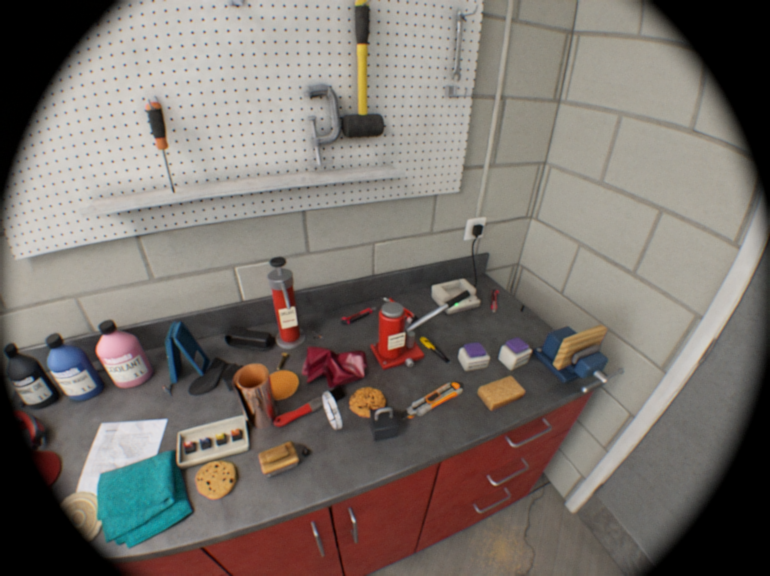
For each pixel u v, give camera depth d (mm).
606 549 1259
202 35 656
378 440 791
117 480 634
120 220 783
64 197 700
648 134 882
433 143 1012
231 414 833
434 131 992
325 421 829
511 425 836
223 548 662
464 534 1369
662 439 1000
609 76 940
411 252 1234
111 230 785
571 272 1254
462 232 1281
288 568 854
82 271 823
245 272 1021
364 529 883
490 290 1328
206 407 845
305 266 1092
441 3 803
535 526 1387
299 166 896
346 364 954
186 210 839
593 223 1123
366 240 1130
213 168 814
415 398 895
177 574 664
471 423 835
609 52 916
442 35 849
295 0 688
